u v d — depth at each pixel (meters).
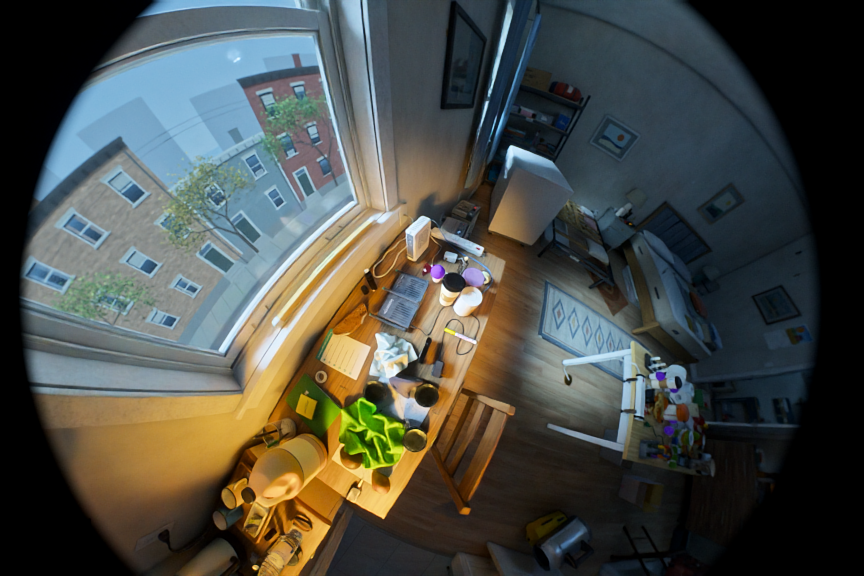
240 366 0.352
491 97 0.681
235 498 0.192
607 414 1.012
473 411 1.113
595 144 1.289
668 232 1.276
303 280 0.495
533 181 1.129
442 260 0.789
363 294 0.692
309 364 0.550
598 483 0.703
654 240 1.355
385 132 0.381
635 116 0.706
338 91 0.247
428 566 0.485
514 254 1.837
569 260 1.889
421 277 0.741
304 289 0.455
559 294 1.616
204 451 0.196
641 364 0.567
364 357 0.578
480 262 0.796
